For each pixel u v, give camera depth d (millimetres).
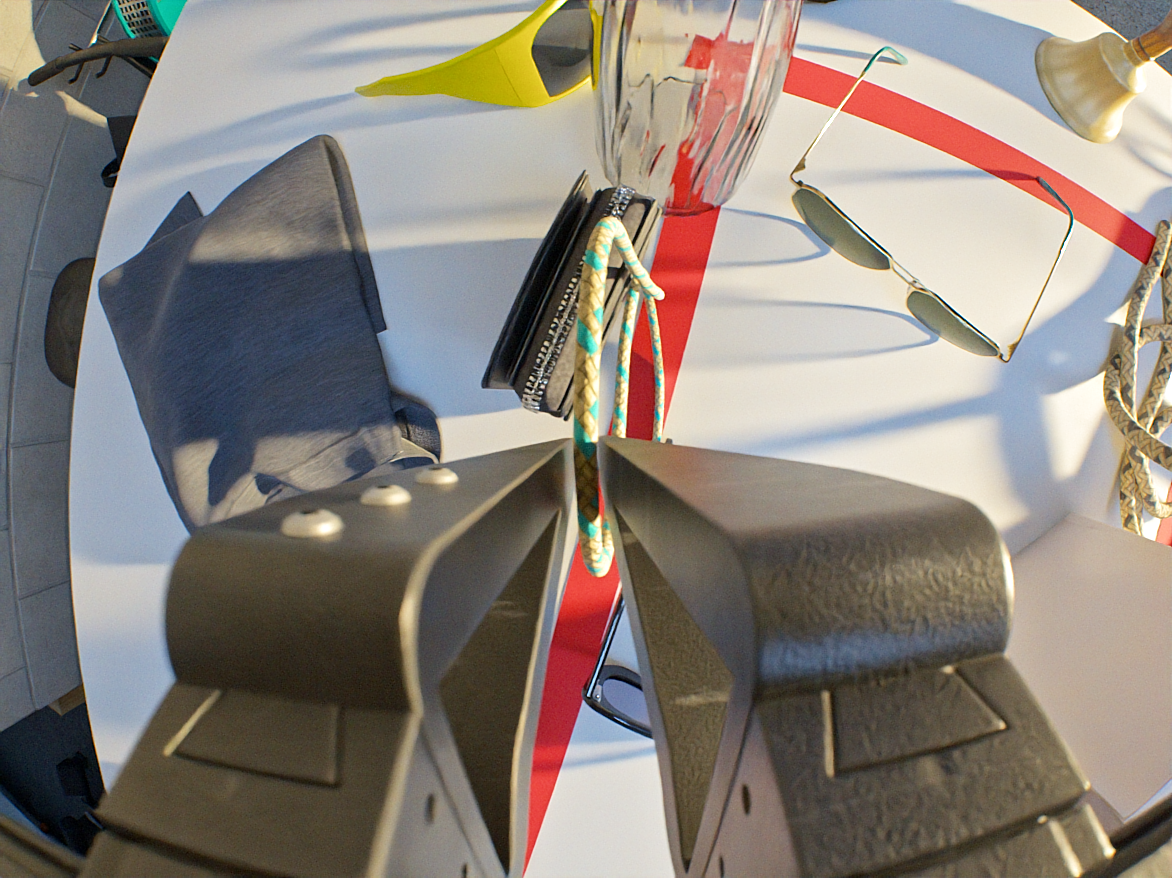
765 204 271
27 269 829
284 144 289
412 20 274
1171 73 873
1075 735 147
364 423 275
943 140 255
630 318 202
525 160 279
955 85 250
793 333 277
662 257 279
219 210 262
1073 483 269
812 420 281
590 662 305
